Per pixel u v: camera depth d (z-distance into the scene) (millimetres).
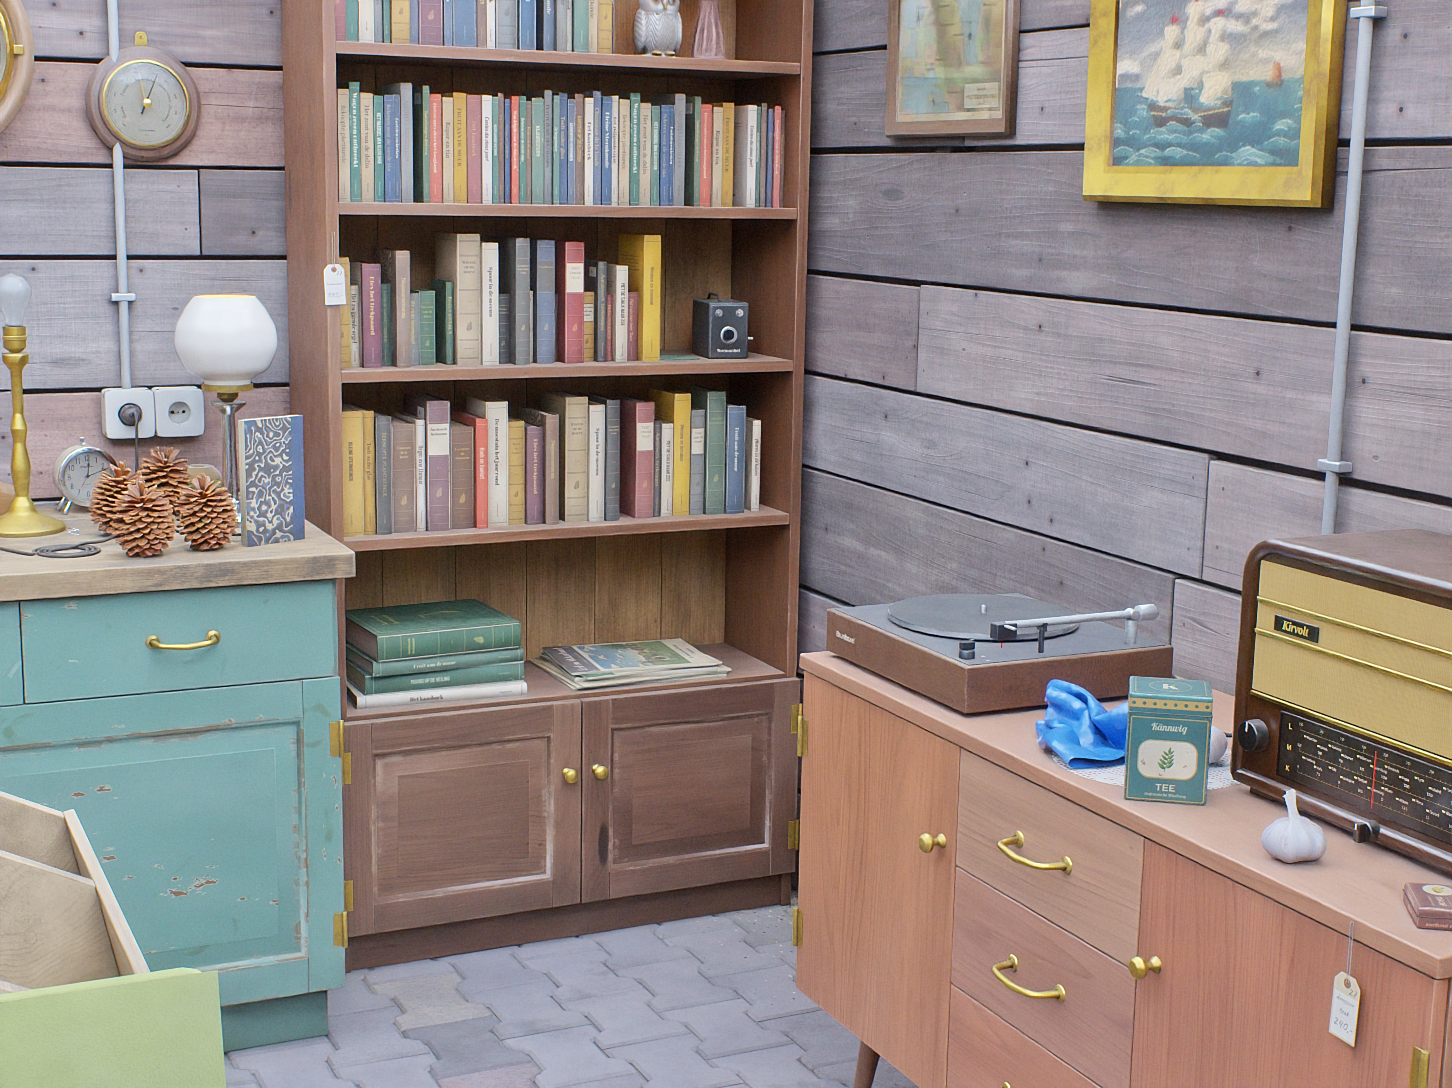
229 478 3300
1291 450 2566
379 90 3546
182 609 2987
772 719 3776
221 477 3464
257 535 3097
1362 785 2078
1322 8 2418
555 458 3555
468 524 3520
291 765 3110
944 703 2586
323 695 3105
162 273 3452
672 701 3676
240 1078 3101
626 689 3659
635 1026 3317
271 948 3146
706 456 3693
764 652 3877
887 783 2686
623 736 3651
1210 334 2697
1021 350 3112
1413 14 2331
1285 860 2012
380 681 3482
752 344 3842
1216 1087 2087
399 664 3479
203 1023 1102
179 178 3436
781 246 3705
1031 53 3038
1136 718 2204
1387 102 2377
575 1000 3417
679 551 3962
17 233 3339
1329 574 2110
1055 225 3010
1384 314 2403
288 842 3128
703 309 3702
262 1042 3213
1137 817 2175
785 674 3800
